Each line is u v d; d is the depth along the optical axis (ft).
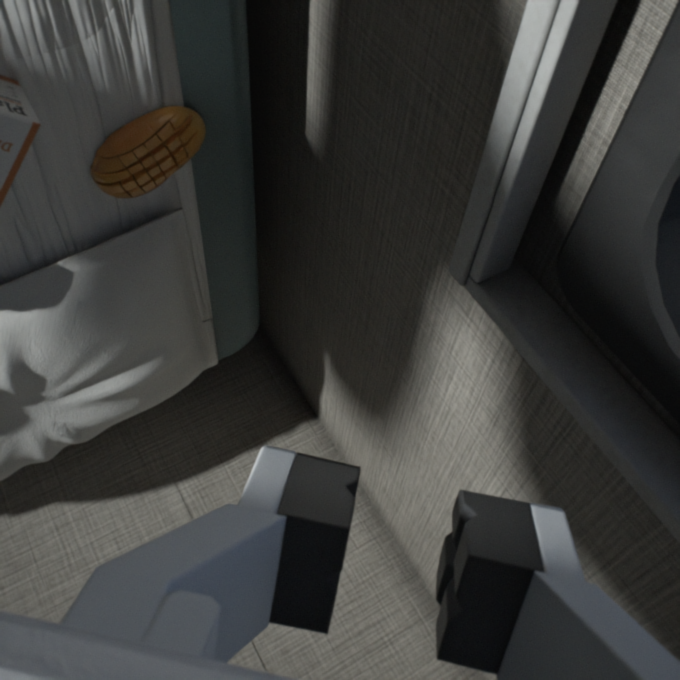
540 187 1.387
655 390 1.359
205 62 1.943
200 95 2.015
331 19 1.940
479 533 0.299
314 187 2.498
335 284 2.685
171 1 1.761
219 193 2.344
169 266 2.263
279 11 2.198
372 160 2.049
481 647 0.302
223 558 0.260
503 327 1.537
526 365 1.766
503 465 2.077
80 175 1.996
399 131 1.859
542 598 0.277
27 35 1.633
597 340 1.495
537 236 1.534
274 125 2.598
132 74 1.845
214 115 2.094
